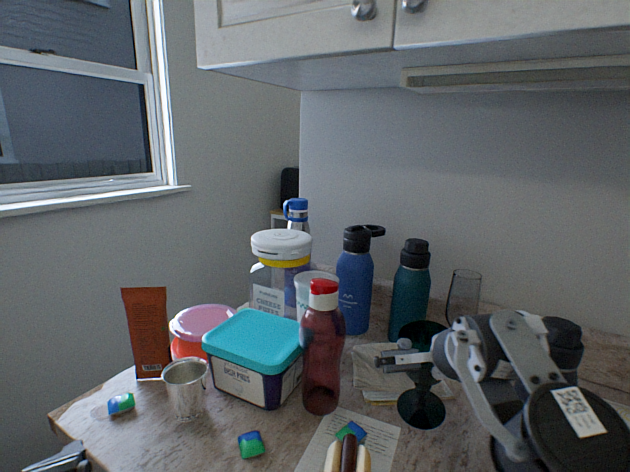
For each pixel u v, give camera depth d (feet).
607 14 1.130
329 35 1.636
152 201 5.480
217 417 1.907
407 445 1.770
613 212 2.132
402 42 1.478
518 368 0.812
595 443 0.686
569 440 0.693
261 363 1.822
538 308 2.477
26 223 4.099
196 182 6.156
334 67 1.968
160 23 5.062
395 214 2.870
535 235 2.380
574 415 0.723
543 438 0.698
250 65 1.987
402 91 2.611
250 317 2.292
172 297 6.151
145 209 5.400
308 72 2.149
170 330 6.241
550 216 2.309
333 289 1.752
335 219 3.180
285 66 1.984
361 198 2.996
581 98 2.083
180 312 6.367
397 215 2.864
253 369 1.850
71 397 4.917
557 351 1.530
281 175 7.750
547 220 2.323
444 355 1.130
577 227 2.245
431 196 2.684
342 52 1.634
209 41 2.015
